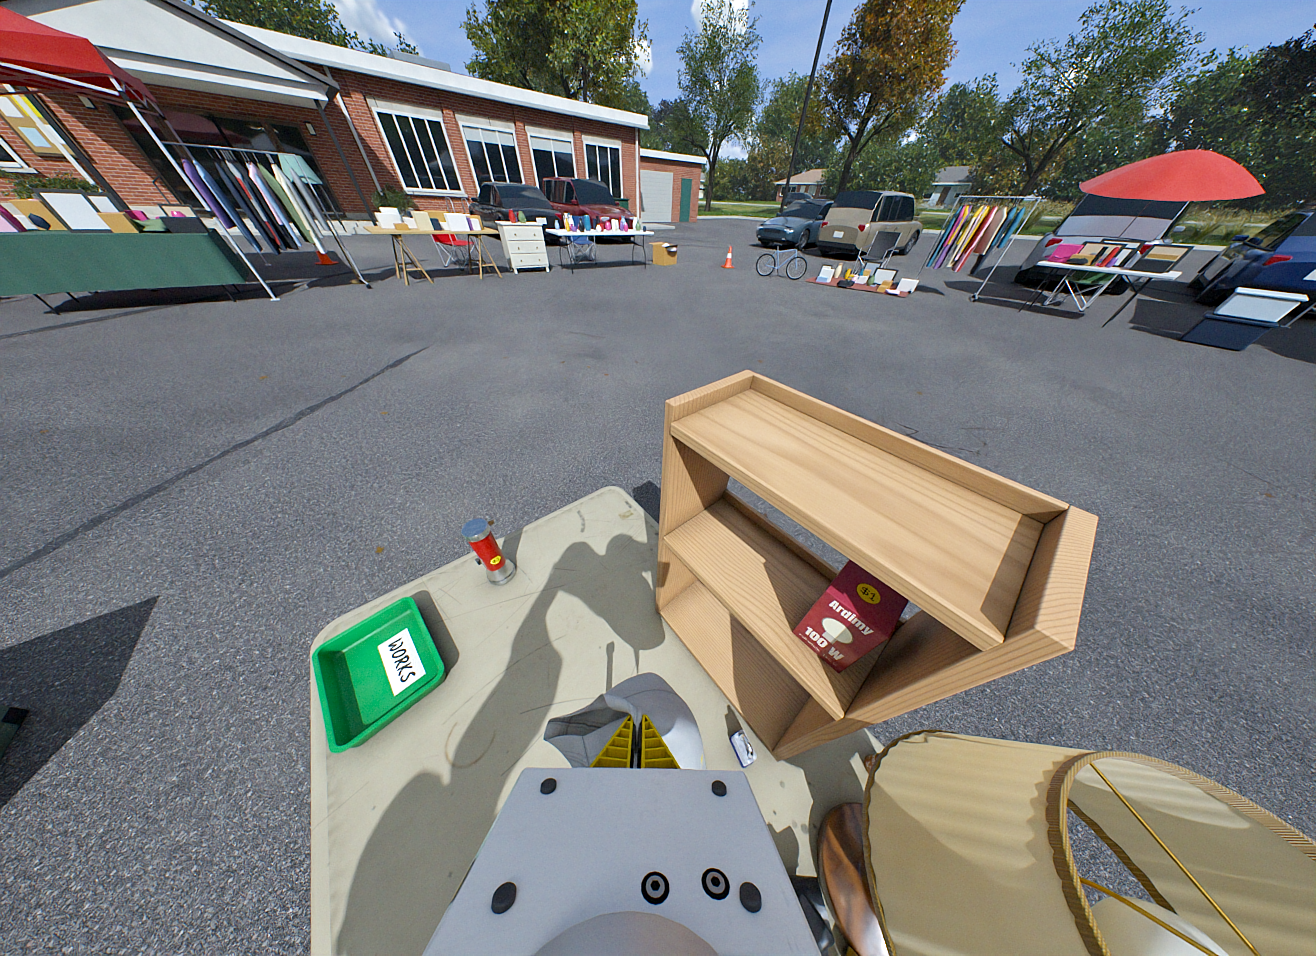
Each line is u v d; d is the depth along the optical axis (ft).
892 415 9.546
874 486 0.936
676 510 1.582
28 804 3.177
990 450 8.328
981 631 0.632
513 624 2.229
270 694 3.869
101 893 2.811
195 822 3.118
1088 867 3.119
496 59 63.008
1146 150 121.353
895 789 0.965
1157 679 4.386
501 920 0.271
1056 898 0.596
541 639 2.161
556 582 2.477
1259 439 9.166
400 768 1.675
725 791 0.410
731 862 0.326
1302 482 7.758
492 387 9.892
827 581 1.491
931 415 9.622
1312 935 0.675
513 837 0.342
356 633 2.079
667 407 1.157
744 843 0.347
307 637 4.344
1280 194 106.146
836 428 1.167
